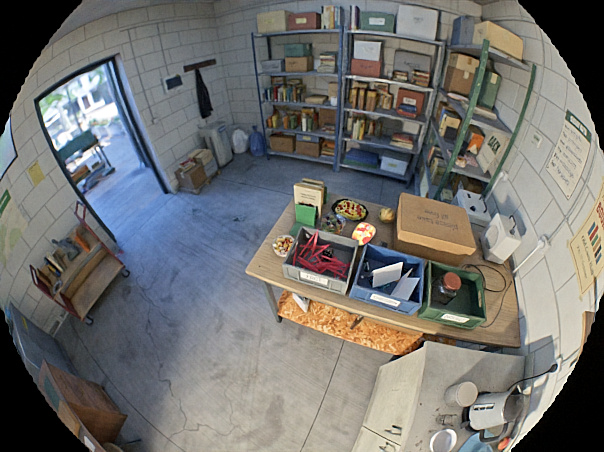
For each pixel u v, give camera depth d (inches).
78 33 30.49
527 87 30.64
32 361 17.30
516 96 37.36
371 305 34.50
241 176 125.49
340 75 84.60
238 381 51.58
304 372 53.60
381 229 46.75
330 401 47.27
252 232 93.10
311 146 120.99
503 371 20.75
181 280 76.18
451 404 19.10
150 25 61.04
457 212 40.07
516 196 39.27
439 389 22.00
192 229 95.74
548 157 26.31
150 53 69.82
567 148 18.99
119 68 62.25
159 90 84.13
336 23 69.96
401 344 49.83
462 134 47.82
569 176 19.24
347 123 116.65
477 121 43.38
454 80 64.02
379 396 38.95
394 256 37.41
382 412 32.47
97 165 147.71
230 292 72.85
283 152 131.63
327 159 123.28
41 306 45.19
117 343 55.64
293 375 53.06
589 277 10.93
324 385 50.63
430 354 26.04
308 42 91.13
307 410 45.77
